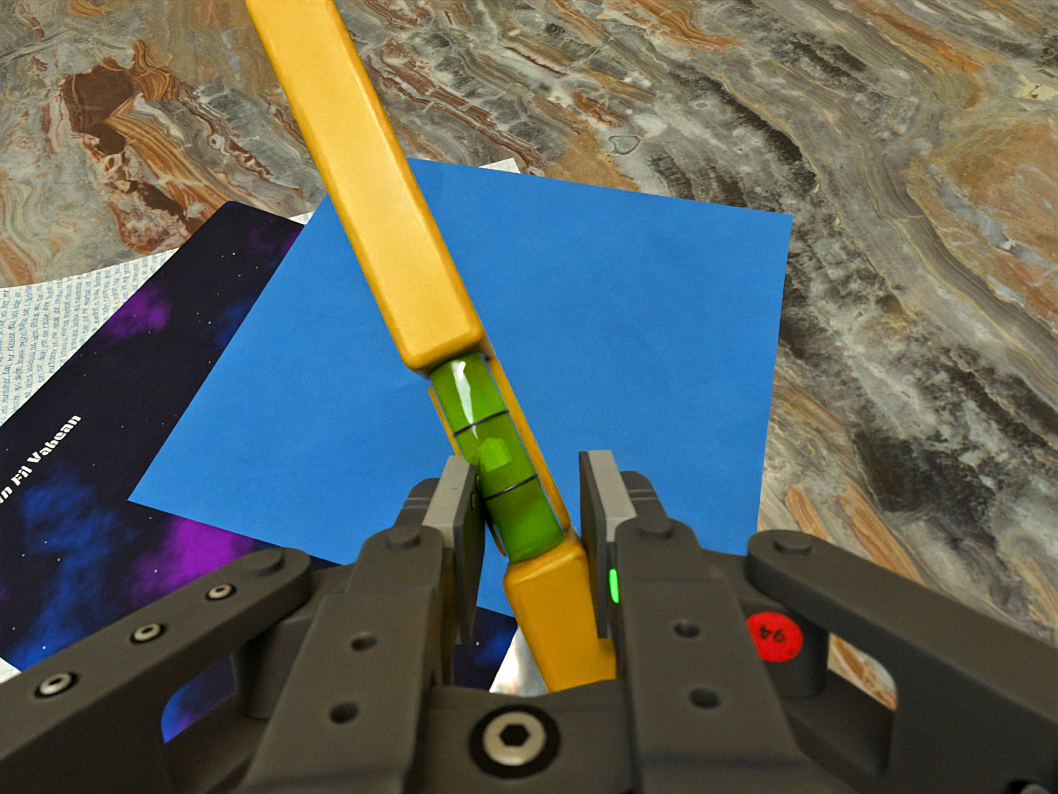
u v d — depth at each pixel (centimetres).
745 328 28.5
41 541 24.8
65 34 45.1
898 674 6.4
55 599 23.6
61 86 41.6
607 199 33.2
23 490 26.0
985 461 24.7
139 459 26.6
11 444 27.2
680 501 24.4
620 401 26.8
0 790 5.2
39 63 43.2
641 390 27.0
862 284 29.6
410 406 27.2
